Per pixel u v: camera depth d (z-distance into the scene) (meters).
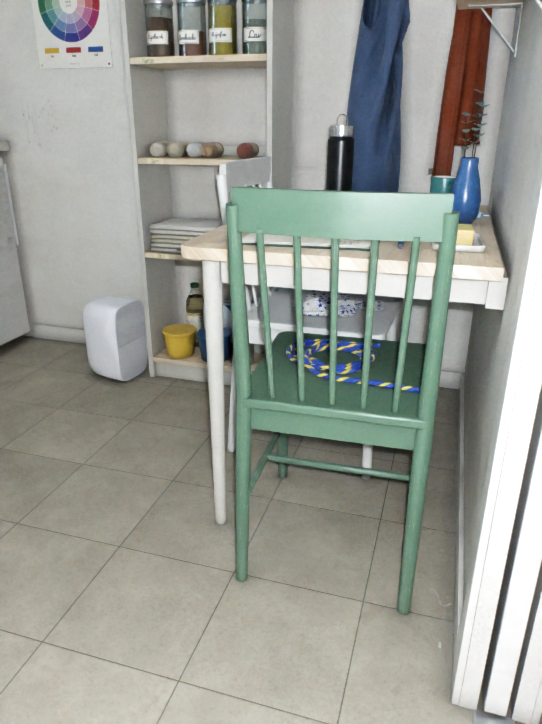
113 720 1.046
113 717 1.051
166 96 2.265
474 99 1.915
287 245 1.238
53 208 2.594
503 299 1.125
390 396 1.226
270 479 1.748
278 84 1.941
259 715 1.055
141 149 2.130
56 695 1.091
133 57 2.009
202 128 2.269
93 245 2.603
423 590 1.337
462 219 1.493
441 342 1.048
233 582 1.358
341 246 1.218
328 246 1.224
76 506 1.624
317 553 1.450
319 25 2.020
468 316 2.232
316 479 1.749
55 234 2.640
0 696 1.088
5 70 2.422
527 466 0.910
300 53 2.069
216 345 1.353
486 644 1.005
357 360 1.409
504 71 1.910
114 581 1.360
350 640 1.208
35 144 2.505
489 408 1.173
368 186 2.037
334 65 2.051
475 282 1.137
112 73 2.294
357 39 1.931
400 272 1.124
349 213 0.969
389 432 1.167
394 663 1.157
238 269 1.081
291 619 1.258
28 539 1.496
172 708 1.067
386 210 0.957
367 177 2.015
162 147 2.135
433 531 1.529
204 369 2.374
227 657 1.169
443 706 1.072
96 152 2.436
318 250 1.204
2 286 2.620
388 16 1.824
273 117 1.931
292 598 1.313
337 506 1.627
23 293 2.756
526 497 0.886
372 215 0.964
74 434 1.995
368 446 1.708
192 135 2.291
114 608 1.285
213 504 1.634
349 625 1.244
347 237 0.985
